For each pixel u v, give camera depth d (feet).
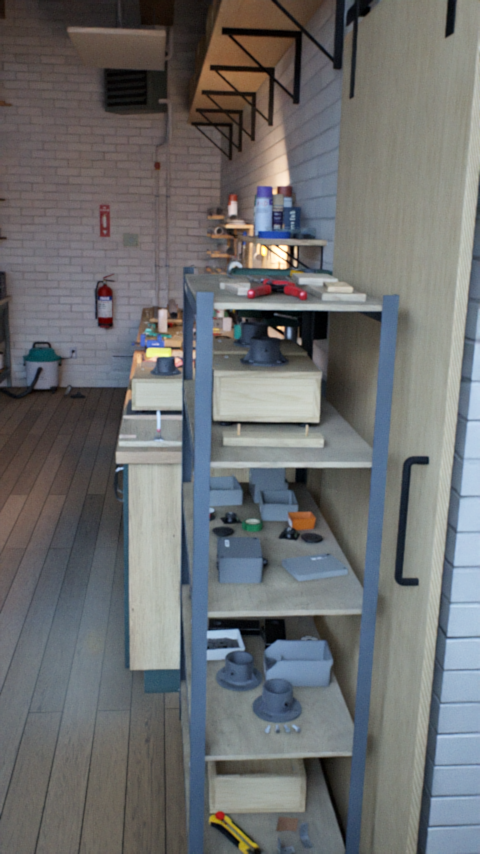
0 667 10.025
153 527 9.030
